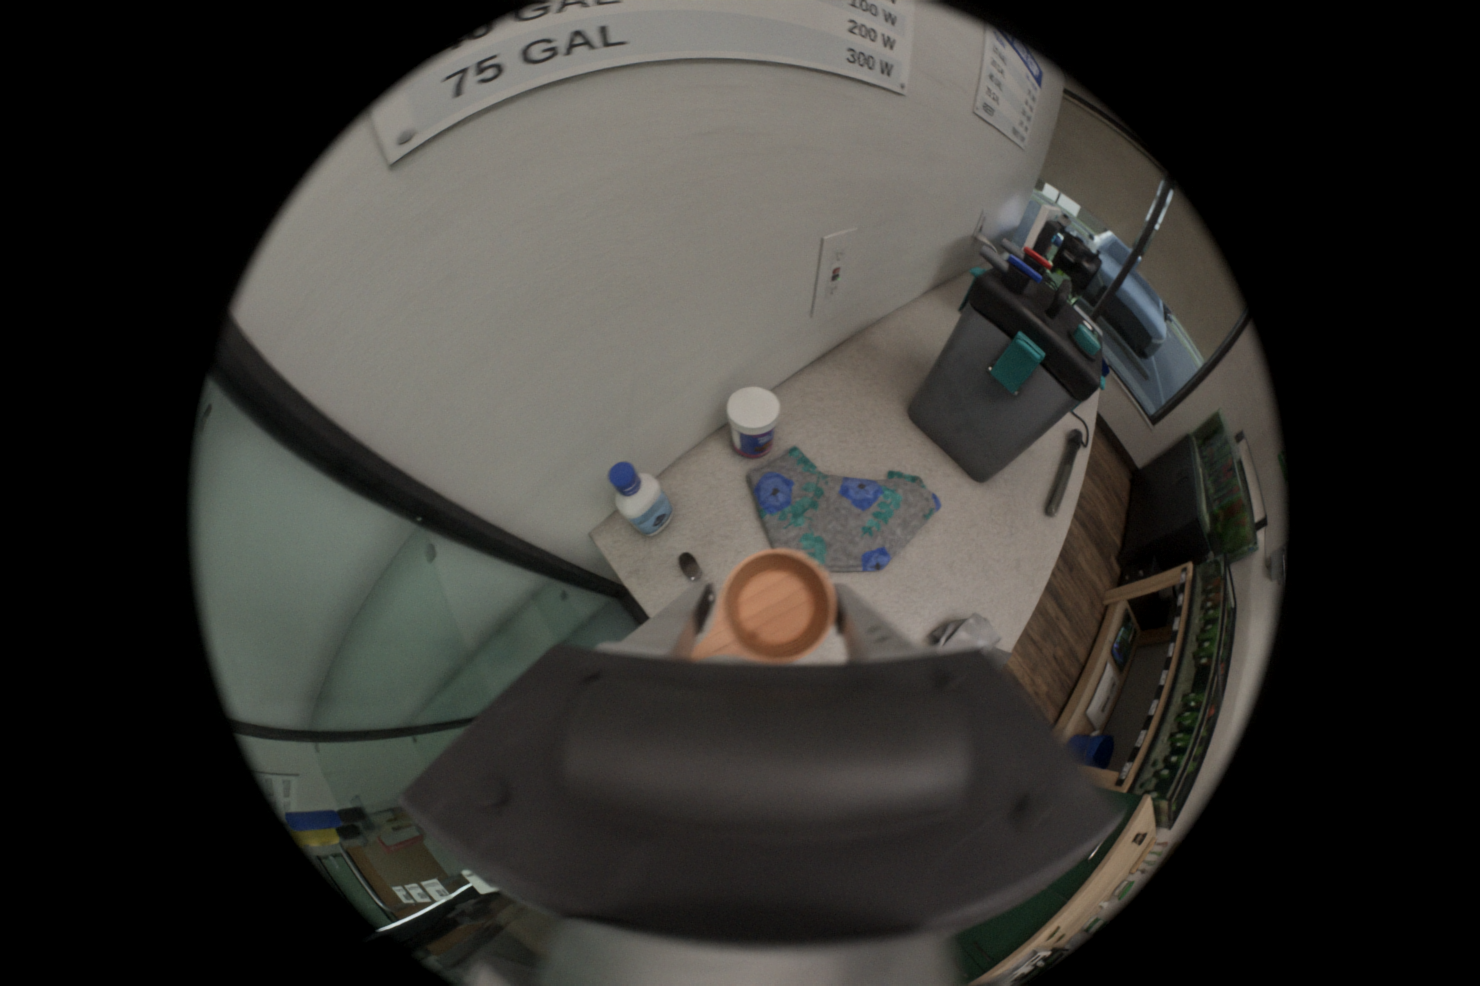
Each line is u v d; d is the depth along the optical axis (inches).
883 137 8.55
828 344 23.55
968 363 14.72
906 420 21.83
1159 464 41.29
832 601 5.89
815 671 3.09
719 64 3.42
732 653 5.72
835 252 14.85
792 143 7.66
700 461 21.12
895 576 18.14
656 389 15.23
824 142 8.07
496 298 6.78
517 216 5.24
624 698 1.99
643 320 11.56
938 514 19.32
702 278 11.70
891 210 14.27
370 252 2.62
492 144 2.86
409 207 2.64
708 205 8.82
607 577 26.57
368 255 2.62
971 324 12.91
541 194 5.15
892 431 21.52
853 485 18.63
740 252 11.67
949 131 8.71
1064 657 43.82
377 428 6.03
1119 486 56.27
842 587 6.41
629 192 6.78
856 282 19.02
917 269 22.88
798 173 9.24
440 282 5.03
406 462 7.68
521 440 11.47
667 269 10.30
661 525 19.01
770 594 6.93
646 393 14.95
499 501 12.60
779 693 2.19
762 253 12.42
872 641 4.29
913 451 20.93
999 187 17.45
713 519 19.75
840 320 21.84
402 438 7.07
